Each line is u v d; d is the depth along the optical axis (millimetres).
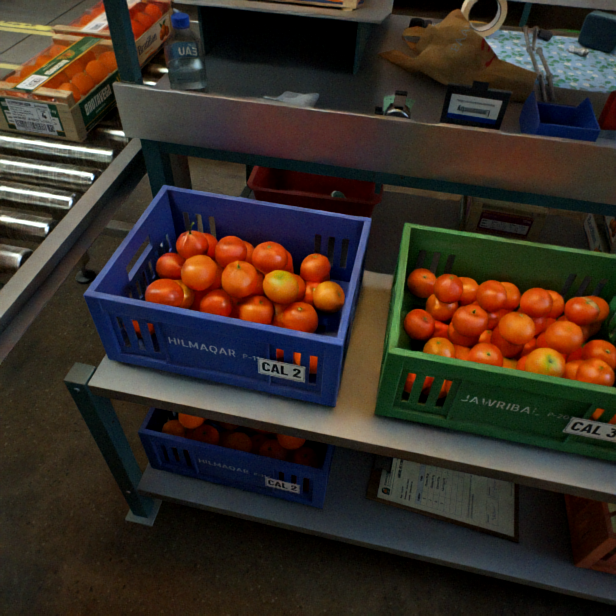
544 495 1183
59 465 1373
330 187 1784
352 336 967
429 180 991
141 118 1001
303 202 1545
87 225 1059
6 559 1212
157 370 904
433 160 934
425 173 955
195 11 3743
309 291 948
